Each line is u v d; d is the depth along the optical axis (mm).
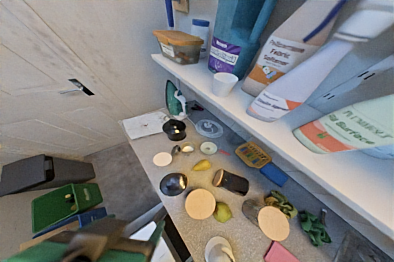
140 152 545
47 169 779
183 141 611
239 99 288
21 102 604
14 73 506
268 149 548
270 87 176
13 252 610
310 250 381
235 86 330
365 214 151
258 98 202
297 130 215
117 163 1288
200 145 606
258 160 569
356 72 219
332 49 114
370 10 88
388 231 141
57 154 1028
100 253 90
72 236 111
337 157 199
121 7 467
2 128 664
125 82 747
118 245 107
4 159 790
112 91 756
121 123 647
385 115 119
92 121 938
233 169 538
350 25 98
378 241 388
